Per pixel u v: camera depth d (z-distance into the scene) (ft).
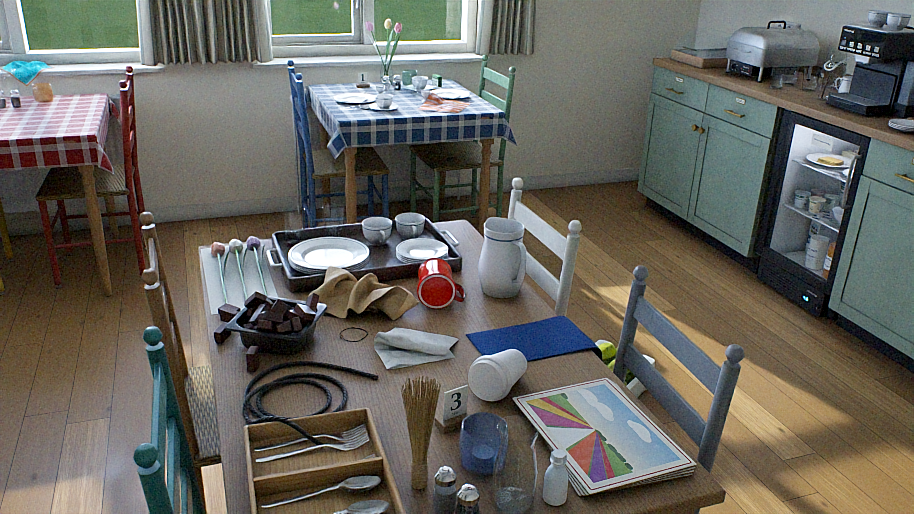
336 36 14.522
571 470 4.304
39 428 8.529
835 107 11.051
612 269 12.843
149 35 12.524
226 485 4.201
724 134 12.853
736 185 12.707
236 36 13.144
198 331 10.575
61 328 10.532
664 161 14.568
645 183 15.261
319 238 6.992
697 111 13.433
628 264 13.048
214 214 14.380
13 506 7.420
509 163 16.024
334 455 4.429
